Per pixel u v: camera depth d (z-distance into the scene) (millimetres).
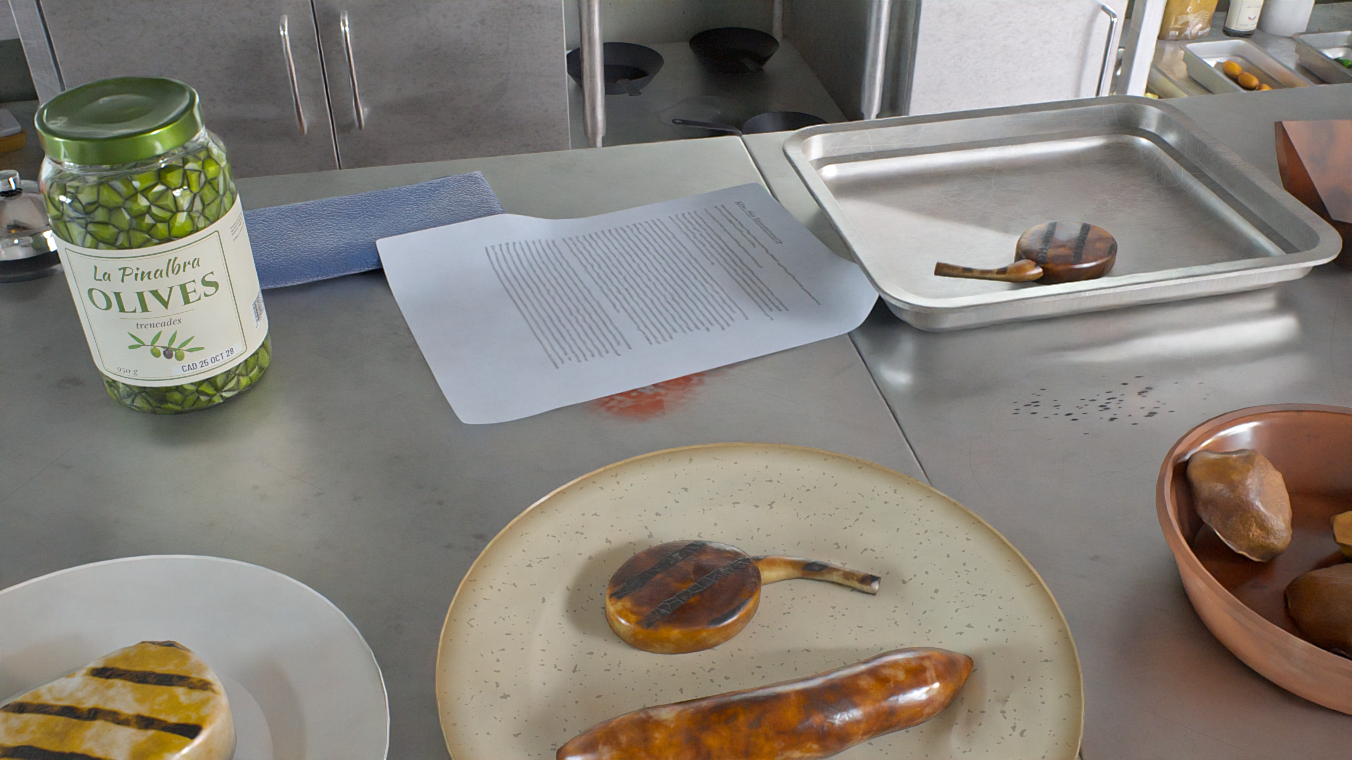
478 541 681
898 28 2389
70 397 780
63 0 1984
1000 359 817
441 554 673
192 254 711
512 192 991
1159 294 840
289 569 664
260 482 718
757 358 816
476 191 951
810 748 541
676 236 938
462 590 621
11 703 542
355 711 566
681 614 608
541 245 921
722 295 873
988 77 2384
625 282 887
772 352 820
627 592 619
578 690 592
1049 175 1016
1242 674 611
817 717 540
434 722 586
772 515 679
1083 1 2333
